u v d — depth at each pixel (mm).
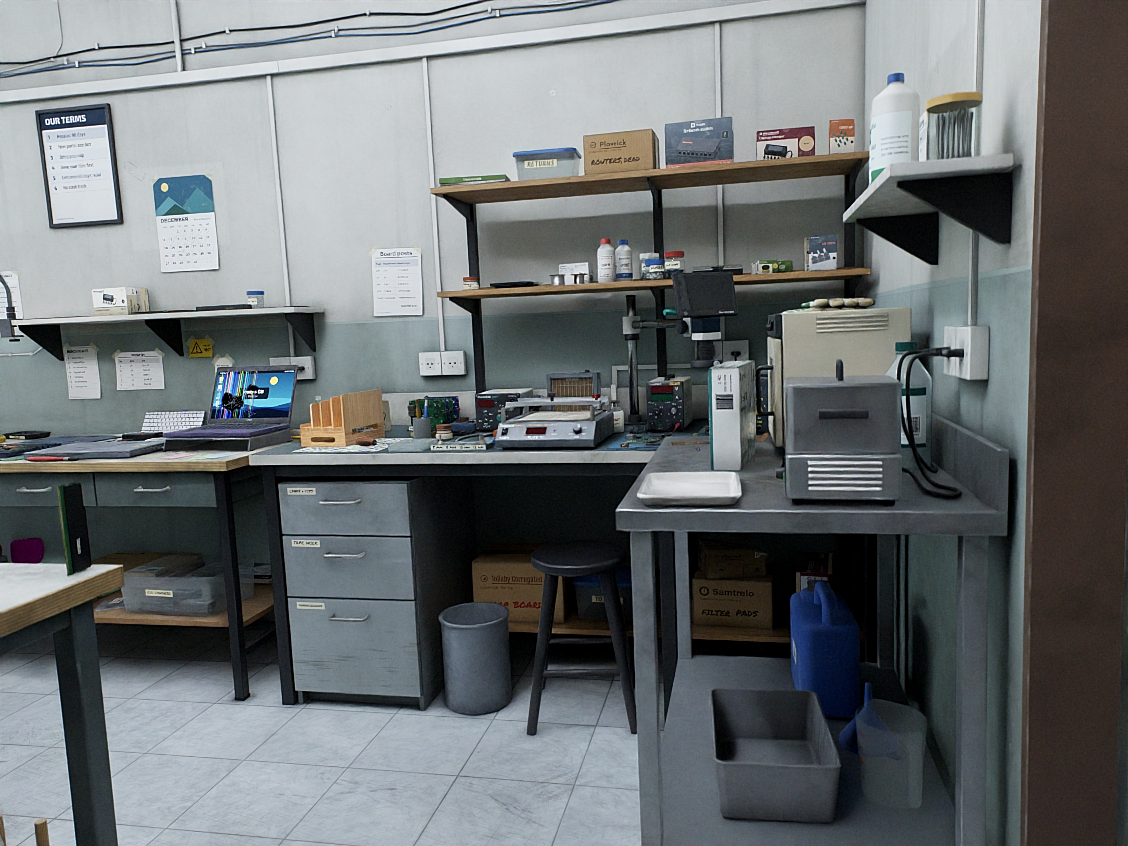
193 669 2839
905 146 1503
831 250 2448
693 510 1277
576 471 2245
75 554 1215
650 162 2440
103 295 3093
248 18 2997
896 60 2059
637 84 2741
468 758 2164
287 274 3084
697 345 2318
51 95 3179
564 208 2843
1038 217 1062
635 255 2813
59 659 1216
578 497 2964
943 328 1600
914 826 1407
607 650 2839
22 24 3191
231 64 3034
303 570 2451
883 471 1234
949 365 1431
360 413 2549
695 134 2427
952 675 1579
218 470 2448
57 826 1952
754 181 2613
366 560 2403
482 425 2707
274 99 3016
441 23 2853
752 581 2516
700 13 2652
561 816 1891
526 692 2539
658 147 2552
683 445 1953
